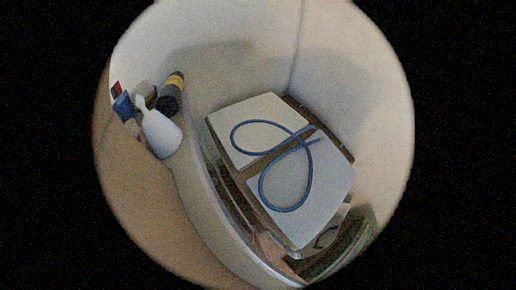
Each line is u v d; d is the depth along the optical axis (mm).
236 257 52
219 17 187
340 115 405
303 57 439
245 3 167
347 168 250
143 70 159
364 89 236
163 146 110
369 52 120
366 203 264
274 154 315
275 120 381
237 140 320
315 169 256
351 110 338
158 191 56
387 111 150
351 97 315
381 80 132
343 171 246
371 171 268
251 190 246
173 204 66
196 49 242
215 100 443
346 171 243
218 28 221
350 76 274
